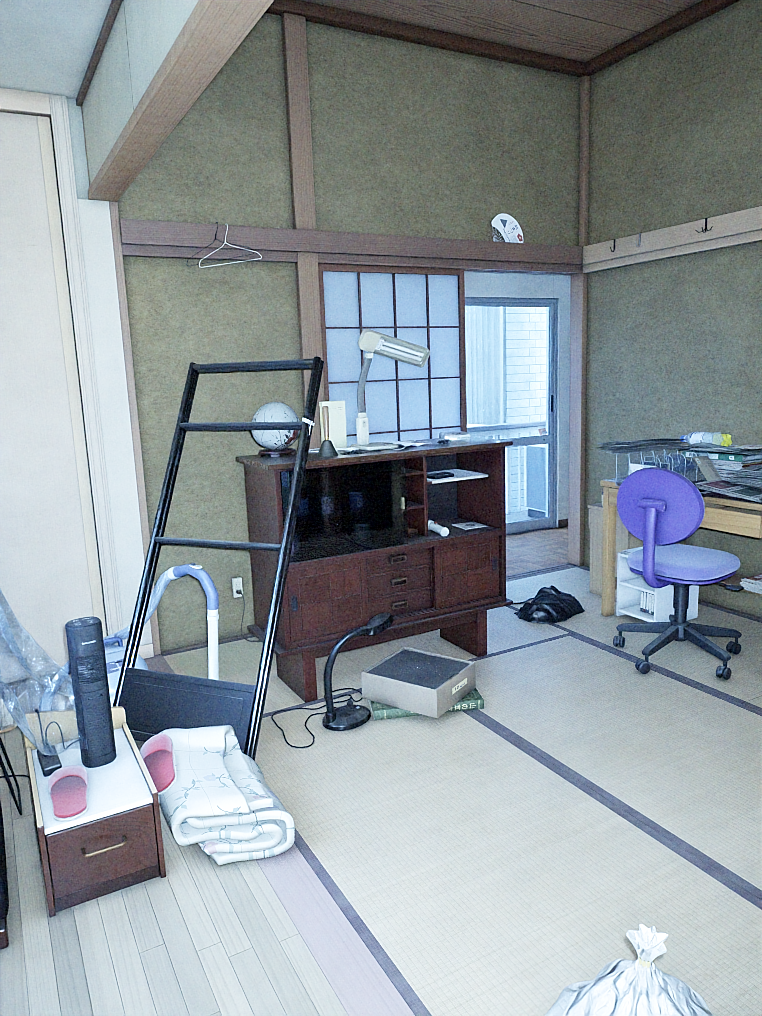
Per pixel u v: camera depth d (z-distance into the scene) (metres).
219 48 1.684
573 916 1.723
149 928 1.734
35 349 3.036
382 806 2.186
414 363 3.182
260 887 1.859
